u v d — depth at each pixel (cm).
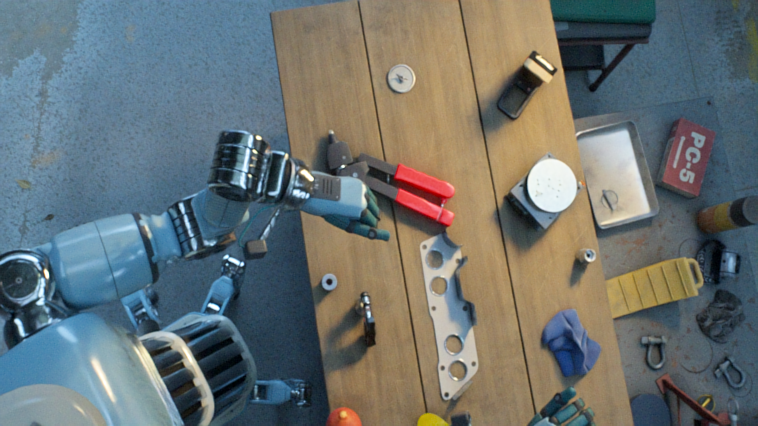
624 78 236.3
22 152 218.7
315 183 86.1
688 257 175.7
